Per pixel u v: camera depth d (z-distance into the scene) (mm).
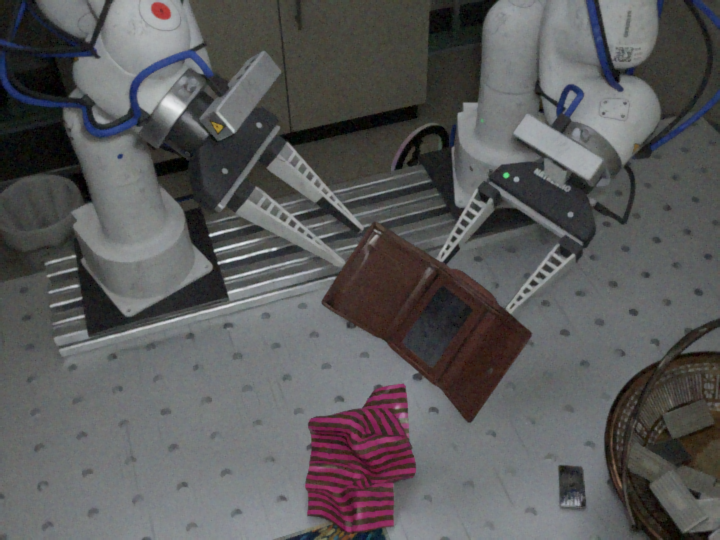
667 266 1144
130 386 1031
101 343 1066
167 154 2537
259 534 897
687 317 1083
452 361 826
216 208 750
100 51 703
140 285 1037
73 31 762
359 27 2436
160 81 720
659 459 840
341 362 1048
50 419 1000
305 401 1011
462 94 2914
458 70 3012
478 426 981
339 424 918
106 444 976
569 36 836
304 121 2614
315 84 2529
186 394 1021
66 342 1044
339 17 2391
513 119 1076
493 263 1155
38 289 1142
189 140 747
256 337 1078
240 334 1082
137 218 989
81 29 761
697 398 905
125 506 922
